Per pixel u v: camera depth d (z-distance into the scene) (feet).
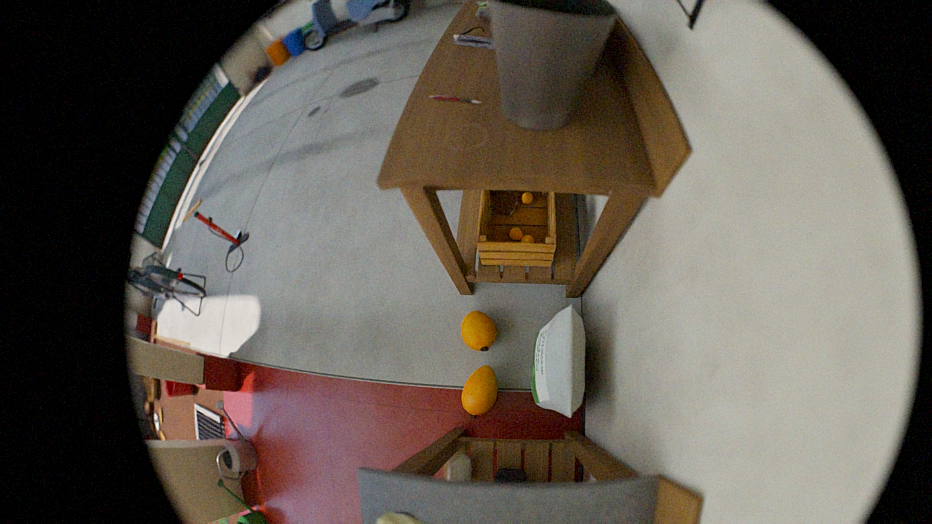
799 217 0.662
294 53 6.645
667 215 1.732
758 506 0.725
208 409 3.723
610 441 2.754
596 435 3.285
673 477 1.466
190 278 4.416
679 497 1.251
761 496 0.730
